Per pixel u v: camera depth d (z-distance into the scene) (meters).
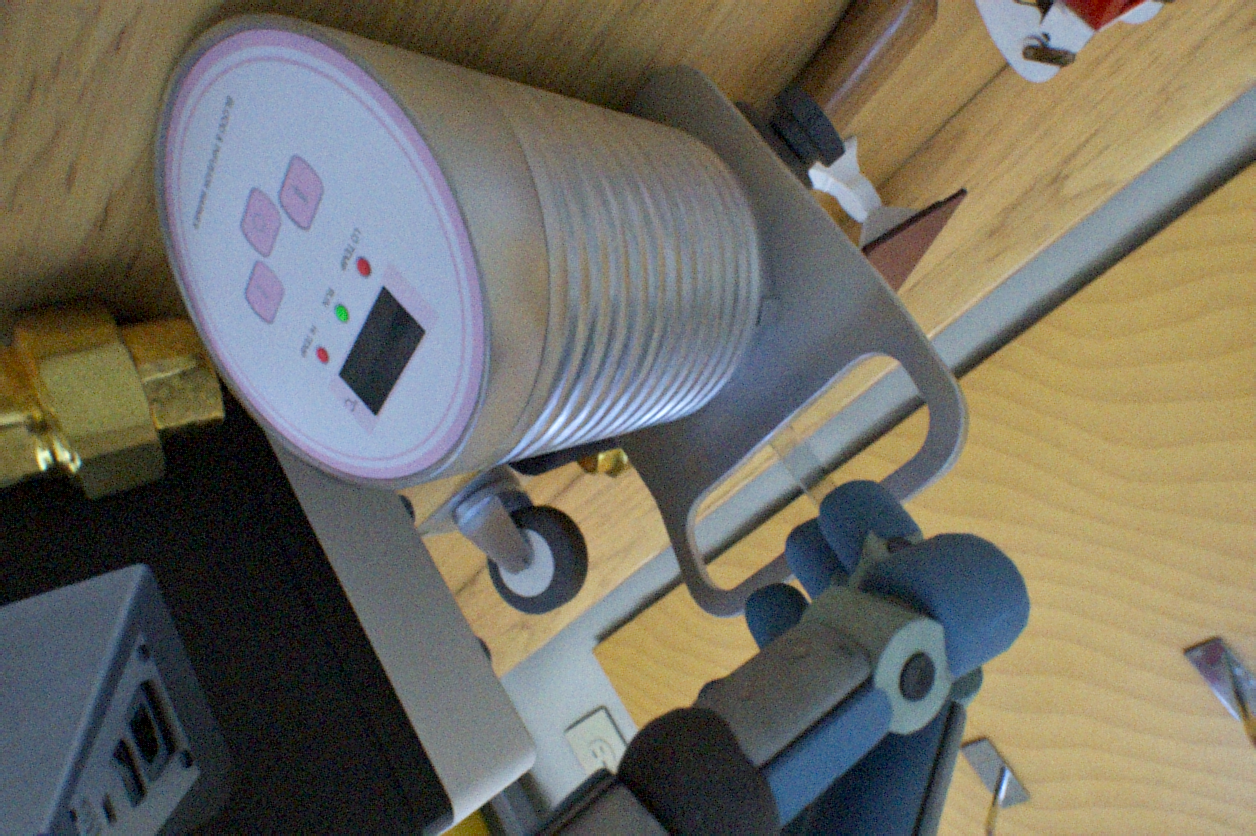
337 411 0.168
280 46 0.138
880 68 0.278
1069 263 0.451
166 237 0.175
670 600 0.637
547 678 0.755
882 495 0.130
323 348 0.163
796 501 0.559
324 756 0.193
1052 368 0.451
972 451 0.483
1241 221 0.392
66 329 0.171
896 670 0.083
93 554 0.191
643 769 0.075
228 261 0.168
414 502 0.460
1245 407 0.400
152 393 0.183
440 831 0.201
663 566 0.655
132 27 0.143
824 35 0.288
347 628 0.215
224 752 0.184
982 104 0.431
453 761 0.209
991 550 0.094
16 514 0.187
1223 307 0.401
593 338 0.161
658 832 0.069
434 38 0.185
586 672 0.723
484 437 0.153
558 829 0.072
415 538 0.246
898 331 0.200
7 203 0.158
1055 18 0.284
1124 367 0.430
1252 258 0.392
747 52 0.268
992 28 0.314
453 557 0.629
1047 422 0.456
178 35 0.150
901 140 0.427
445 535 0.560
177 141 0.162
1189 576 0.423
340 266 0.151
